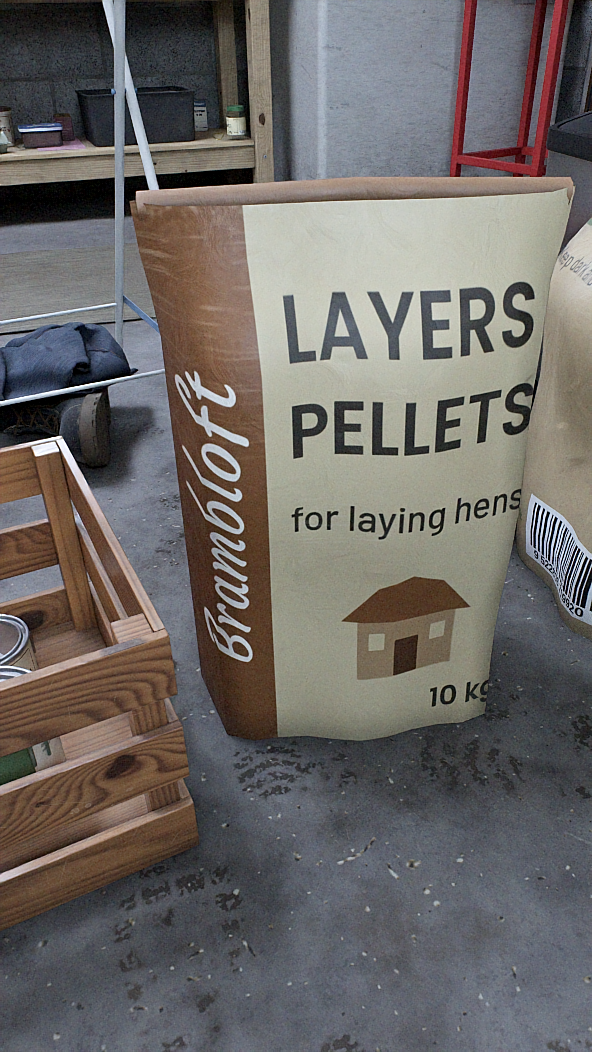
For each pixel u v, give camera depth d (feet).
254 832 2.248
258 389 1.837
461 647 2.444
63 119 9.610
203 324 1.839
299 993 1.871
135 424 4.584
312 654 2.376
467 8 8.295
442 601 2.309
